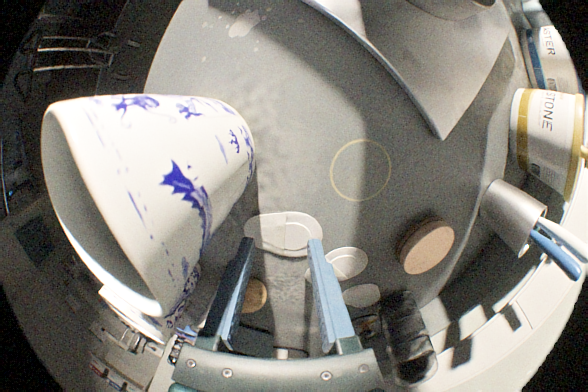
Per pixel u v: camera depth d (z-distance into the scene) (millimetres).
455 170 129
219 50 104
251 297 165
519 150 85
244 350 219
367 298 212
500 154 112
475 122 106
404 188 142
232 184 91
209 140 71
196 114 70
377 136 126
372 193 146
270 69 111
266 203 156
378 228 161
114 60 727
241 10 88
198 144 62
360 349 52
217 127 82
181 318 333
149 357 586
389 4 69
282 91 117
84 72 696
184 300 155
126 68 784
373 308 231
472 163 124
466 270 195
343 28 90
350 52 101
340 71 108
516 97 69
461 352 95
